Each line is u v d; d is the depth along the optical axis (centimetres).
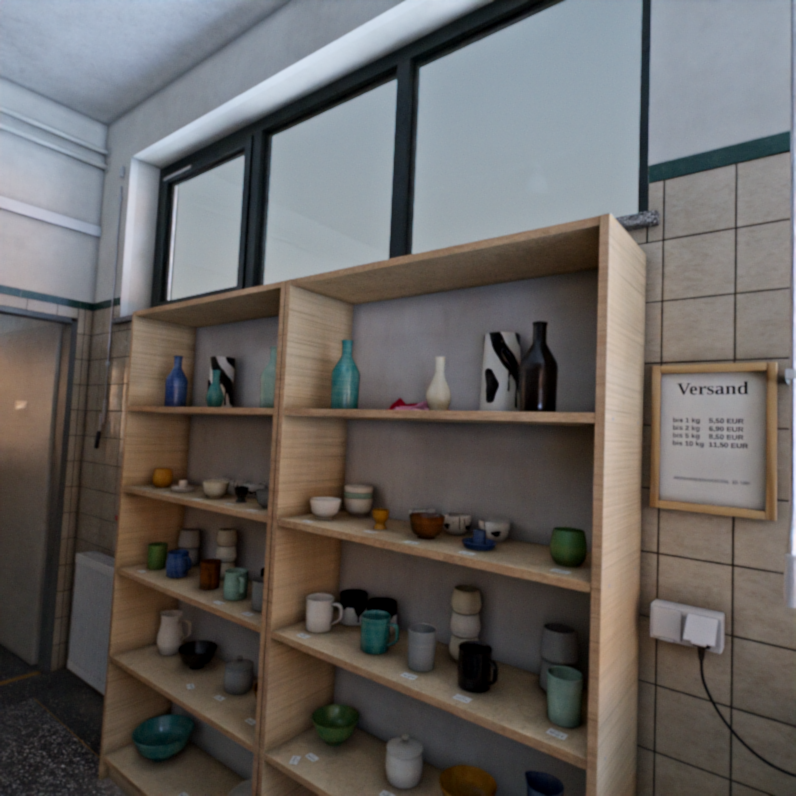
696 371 123.1
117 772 212.3
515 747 143.9
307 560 174.9
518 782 142.8
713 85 127.1
